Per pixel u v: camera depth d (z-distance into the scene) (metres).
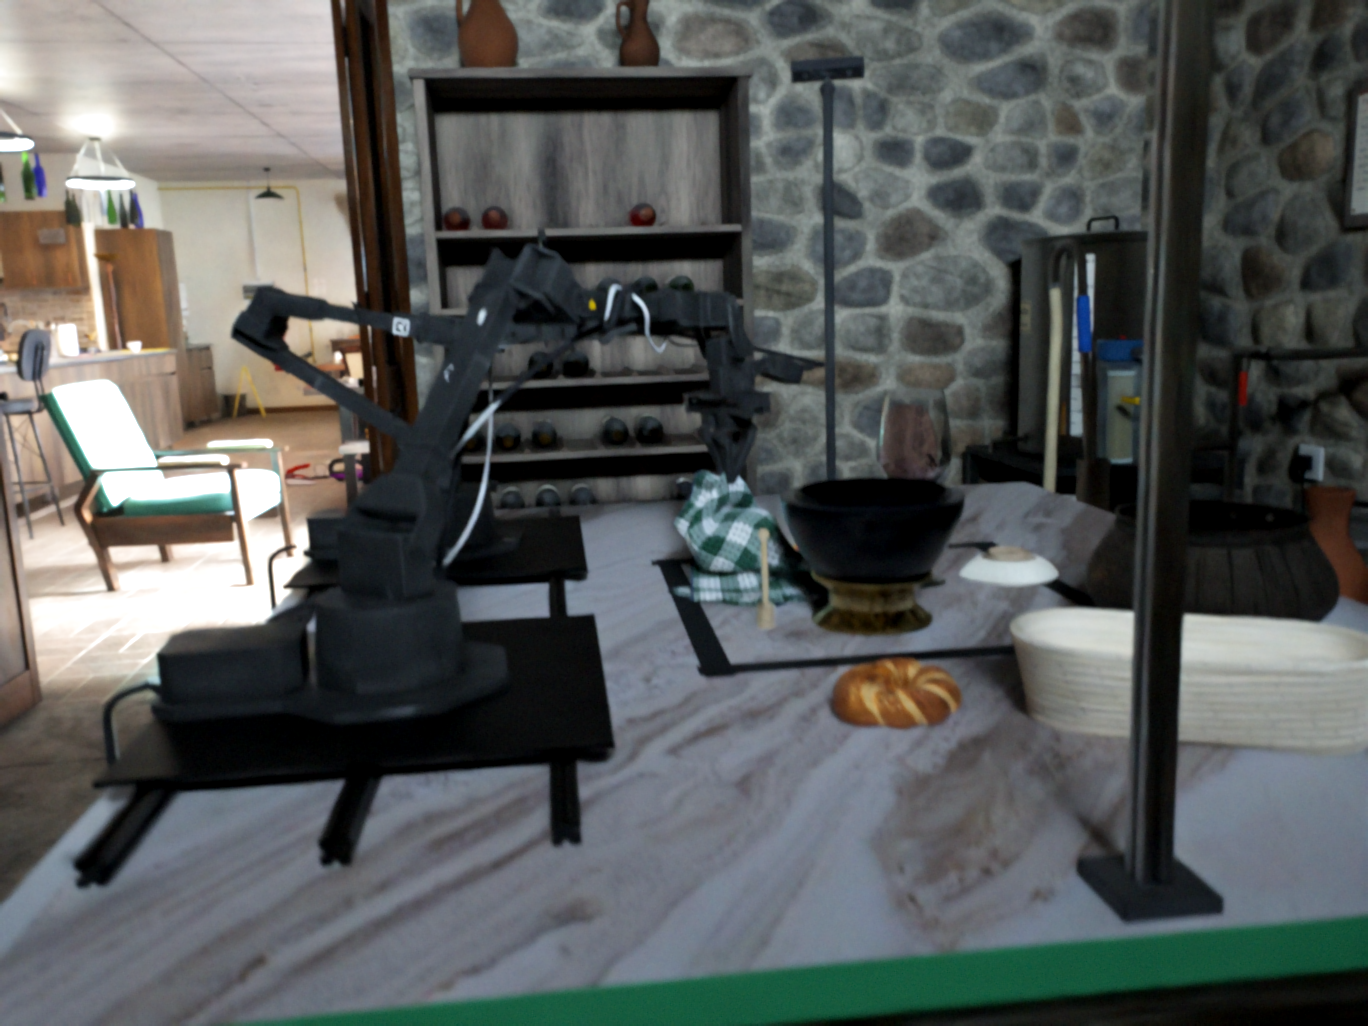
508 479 3.561
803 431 3.692
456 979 0.620
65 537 6.452
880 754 0.903
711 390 1.421
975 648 1.164
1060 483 3.845
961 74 3.566
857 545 1.178
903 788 0.839
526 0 3.355
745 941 0.646
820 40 3.487
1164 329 0.613
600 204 3.455
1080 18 3.574
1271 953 0.653
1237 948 0.650
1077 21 3.574
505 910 0.688
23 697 3.507
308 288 14.170
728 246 3.420
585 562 1.497
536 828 0.795
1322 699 0.853
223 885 0.732
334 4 3.092
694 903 0.689
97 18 6.302
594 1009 0.611
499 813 0.821
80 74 7.701
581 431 3.566
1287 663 0.853
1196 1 0.589
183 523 5.067
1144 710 0.654
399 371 3.296
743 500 1.462
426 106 3.047
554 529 1.728
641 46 3.180
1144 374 0.634
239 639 0.997
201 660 0.966
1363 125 2.710
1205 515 1.260
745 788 0.848
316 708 0.949
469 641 1.125
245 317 1.521
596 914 0.680
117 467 5.006
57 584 5.295
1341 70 2.813
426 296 3.462
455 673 1.019
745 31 3.448
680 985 0.615
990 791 0.830
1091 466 2.422
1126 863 0.686
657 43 3.213
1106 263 3.125
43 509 7.407
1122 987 0.646
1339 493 1.812
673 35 3.429
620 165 3.443
